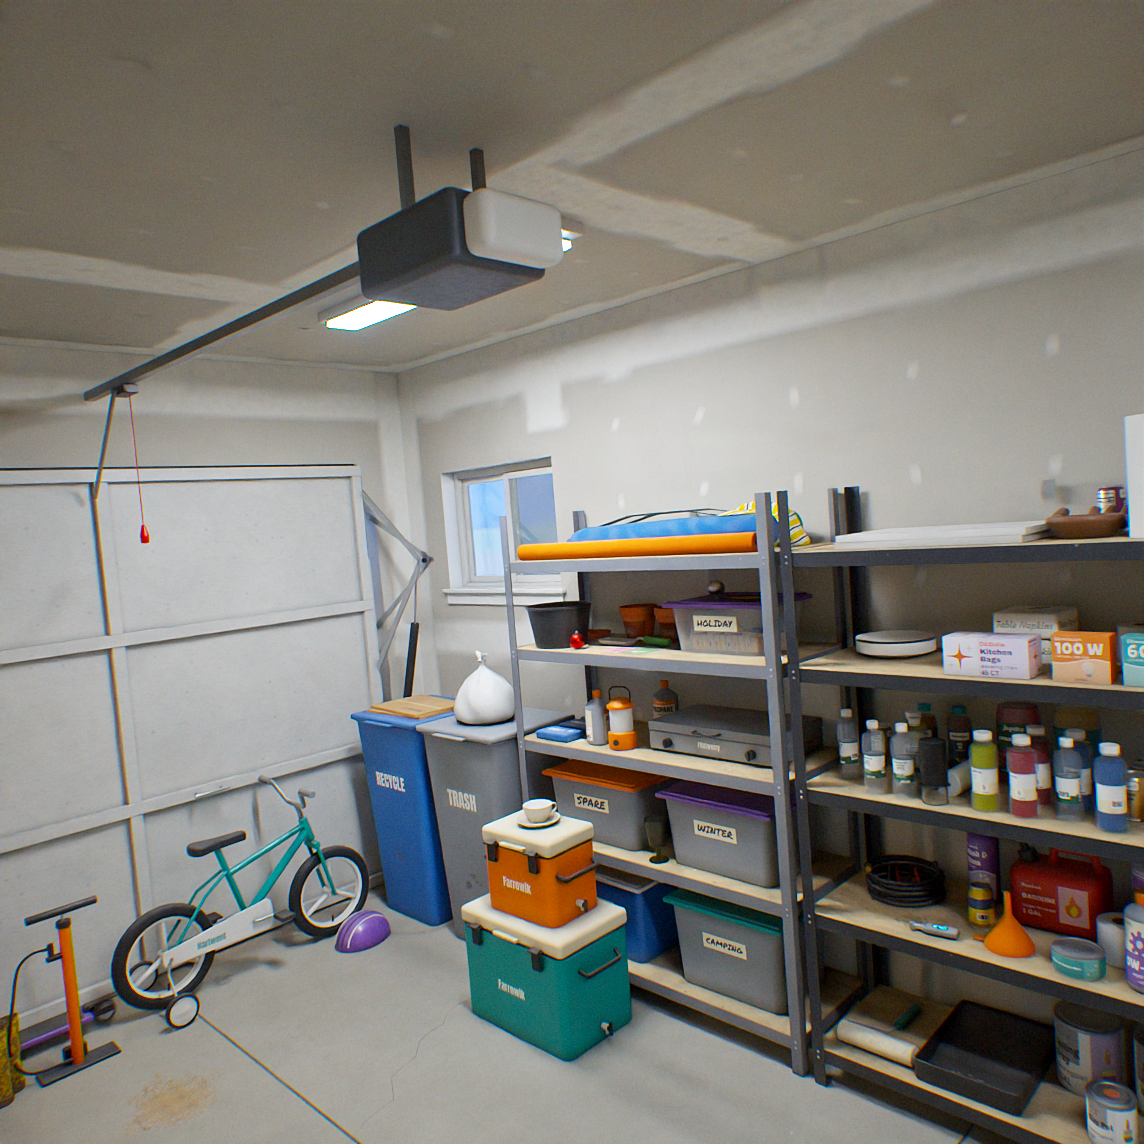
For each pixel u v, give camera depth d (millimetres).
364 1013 3306
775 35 1597
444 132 1882
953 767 2503
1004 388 2582
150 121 1733
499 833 3123
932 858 2870
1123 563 2413
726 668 2796
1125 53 1771
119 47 1472
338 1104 2787
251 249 2529
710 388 3292
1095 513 2278
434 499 4527
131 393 3280
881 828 2984
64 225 2235
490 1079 2852
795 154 2152
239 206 2202
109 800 3614
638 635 3412
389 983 3513
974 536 2271
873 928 2531
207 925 3560
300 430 4259
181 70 1557
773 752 2700
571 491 3844
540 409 3927
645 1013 3159
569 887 3032
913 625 2840
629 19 1509
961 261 2630
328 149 1920
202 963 3551
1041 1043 2562
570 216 2464
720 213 2536
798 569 3109
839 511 2980
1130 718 2438
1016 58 1755
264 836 4081
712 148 2076
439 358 4347
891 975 3010
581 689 3918
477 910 3187
